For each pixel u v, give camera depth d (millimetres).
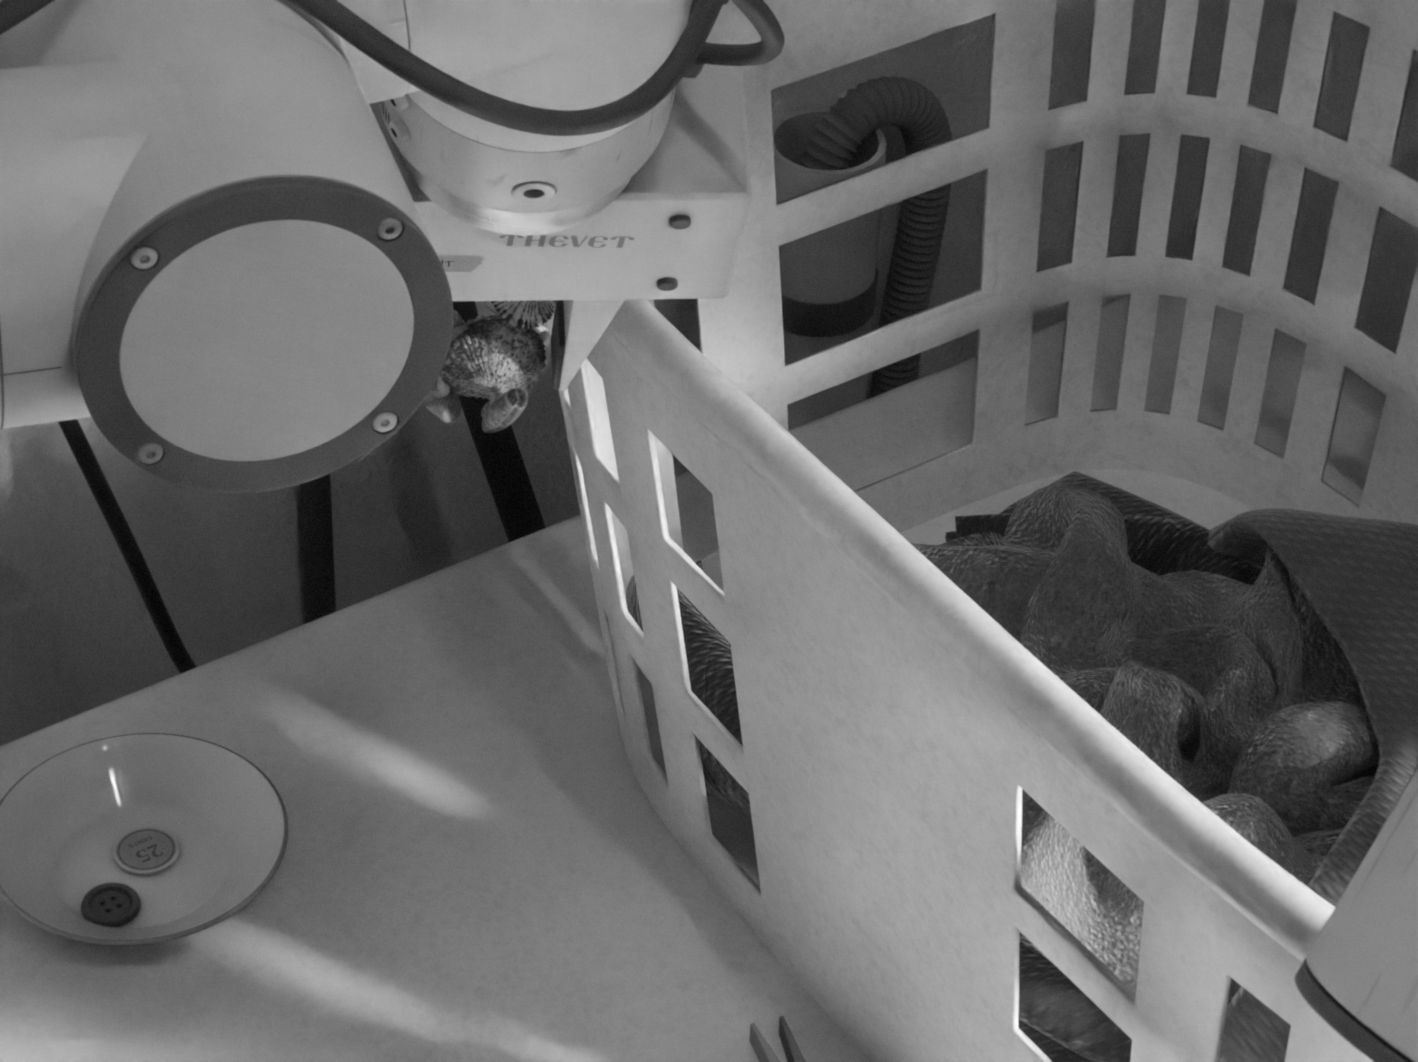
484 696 1395
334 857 1325
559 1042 1259
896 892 1165
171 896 1296
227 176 717
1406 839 547
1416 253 1832
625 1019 1268
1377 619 1281
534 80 869
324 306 737
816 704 1150
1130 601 1344
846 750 1146
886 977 1207
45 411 748
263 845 1302
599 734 1381
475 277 1007
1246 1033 1198
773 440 1075
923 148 1812
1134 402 1501
